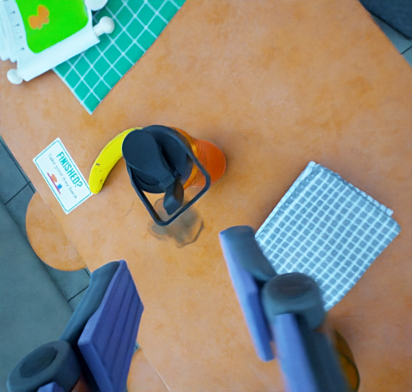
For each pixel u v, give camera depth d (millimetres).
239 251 98
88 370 84
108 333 88
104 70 542
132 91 535
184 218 530
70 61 557
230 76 493
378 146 451
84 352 77
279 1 467
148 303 561
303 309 67
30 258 1476
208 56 499
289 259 429
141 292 562
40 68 551
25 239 1519
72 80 559
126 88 537
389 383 474
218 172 439
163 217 539
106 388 81
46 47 550
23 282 1368
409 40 1076
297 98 472
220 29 491
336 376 58
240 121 495
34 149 592
